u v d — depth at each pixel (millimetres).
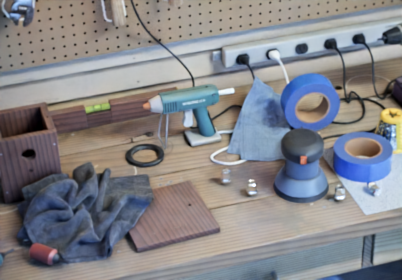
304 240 2145
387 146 2312
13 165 2204
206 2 2460
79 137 2464
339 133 2451
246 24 2526
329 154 2377
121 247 2119
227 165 2352
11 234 2162
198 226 2147
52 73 2467
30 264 2081
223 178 2276
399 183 2276
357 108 2541
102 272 2055
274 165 2347
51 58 2413
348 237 2180
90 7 2374
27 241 2133
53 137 2198
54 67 2462
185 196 2235
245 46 2560
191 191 2249
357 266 2301
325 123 2454
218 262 2104
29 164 2215
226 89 2399
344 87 2571
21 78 2448
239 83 2648
